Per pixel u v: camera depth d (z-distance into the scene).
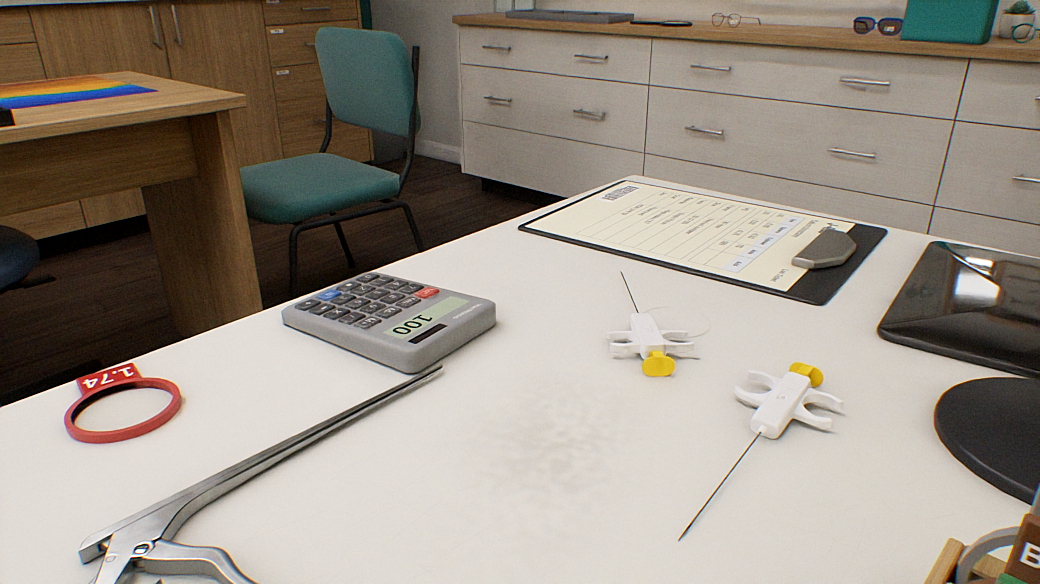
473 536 0.359
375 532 0.362
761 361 0.515
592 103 2.813
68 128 1.336
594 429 0.441
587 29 2.699
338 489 0.392
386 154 3.998
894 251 0.707
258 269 2.618
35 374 1.955
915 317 0.559
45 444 0.430
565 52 2.822
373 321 0.532
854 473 0.402
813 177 2.334
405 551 0.350
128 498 0.386
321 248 2.808
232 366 0.512
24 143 1.443
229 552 0.350
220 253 1.790
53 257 2.736
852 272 0.660
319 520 0.370
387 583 0.332
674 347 0.515
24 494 0.389
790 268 0.660
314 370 0.506
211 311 1.944
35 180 1.475
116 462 0.414
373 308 0.554
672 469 0.406
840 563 0.342
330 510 0.377
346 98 2.224
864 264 0.678
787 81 2.292
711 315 0.582
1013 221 2.006
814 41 2.182
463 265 0.680
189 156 1.699
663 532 0.361
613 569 0.339
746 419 0.450
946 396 0.456
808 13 2.544
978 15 1.927
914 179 2.138
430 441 0.431
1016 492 0.381
